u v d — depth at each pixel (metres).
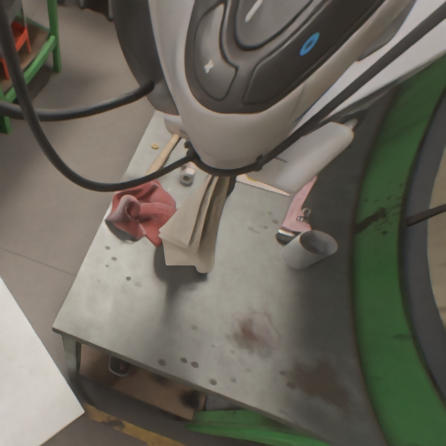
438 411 0.484
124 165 2.060
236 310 0.601
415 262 0.595
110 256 0.650
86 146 2.137
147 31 0.182
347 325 0.597
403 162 0.725
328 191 0.770
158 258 0.653
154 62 0.186
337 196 0.762
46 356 0.512
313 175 0.294
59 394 0.484
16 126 2.213
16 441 0.449
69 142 2.150
